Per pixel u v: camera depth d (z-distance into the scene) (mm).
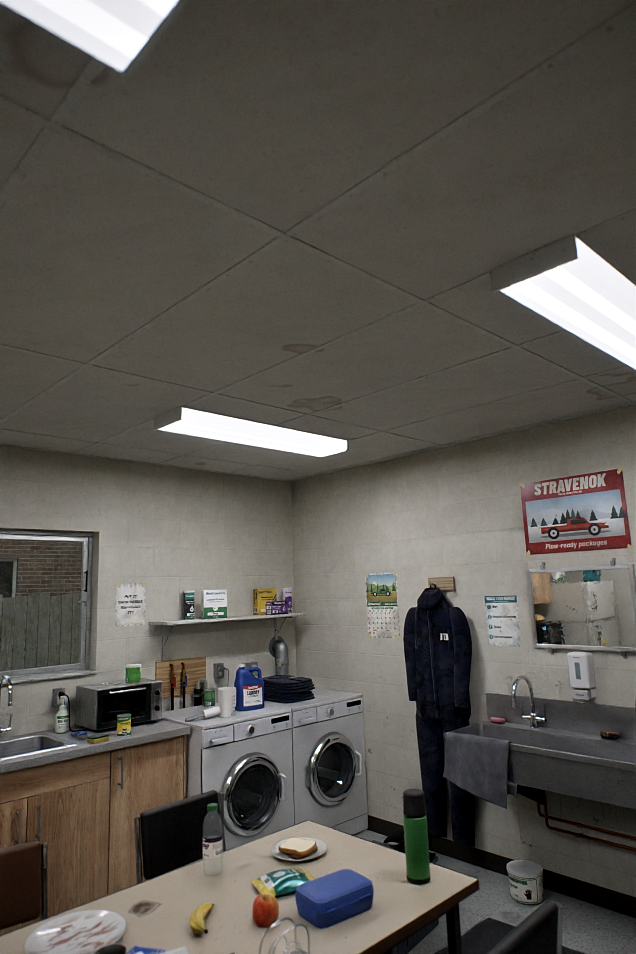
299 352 2478
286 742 4005
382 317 2184
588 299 1942
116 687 3682
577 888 3341
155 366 2575
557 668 3537
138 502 4340
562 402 3292
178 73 1134
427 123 1277
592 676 3349
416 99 1213
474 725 3695
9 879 2102
